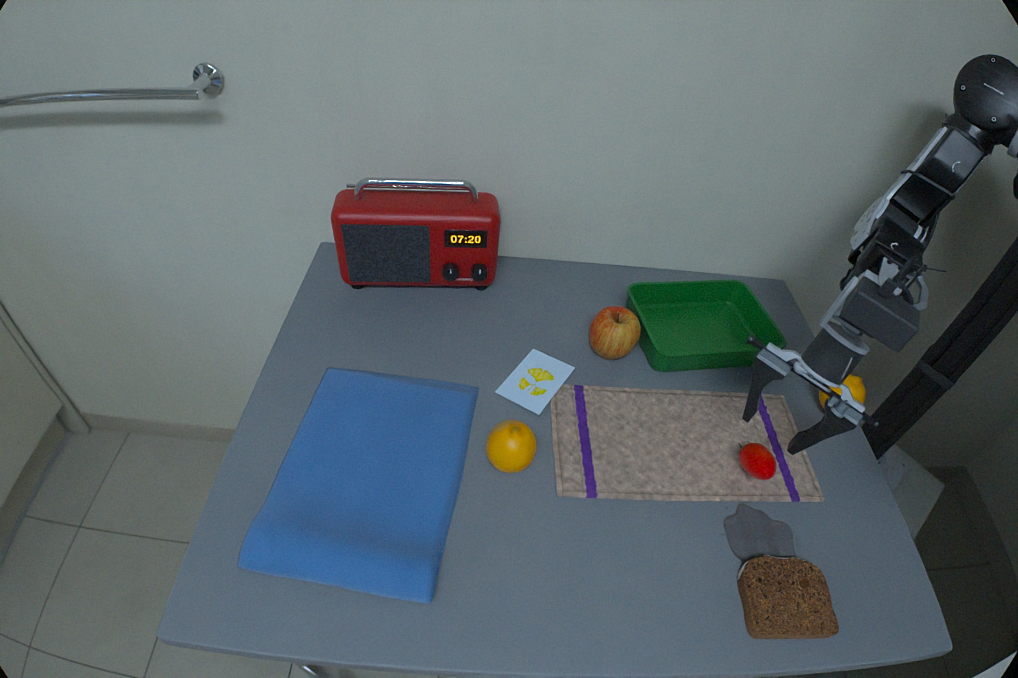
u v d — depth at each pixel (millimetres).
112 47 692
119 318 1104
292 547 529
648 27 681
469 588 541
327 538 539
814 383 595
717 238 926
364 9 672
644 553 583
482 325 824
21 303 1075
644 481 645
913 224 644
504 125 789
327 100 763
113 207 896
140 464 1367
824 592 543
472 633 509
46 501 1250
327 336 780
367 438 654
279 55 714
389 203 770
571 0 661
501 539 582
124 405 1345
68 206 892
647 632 521
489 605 530
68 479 1305
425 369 750
